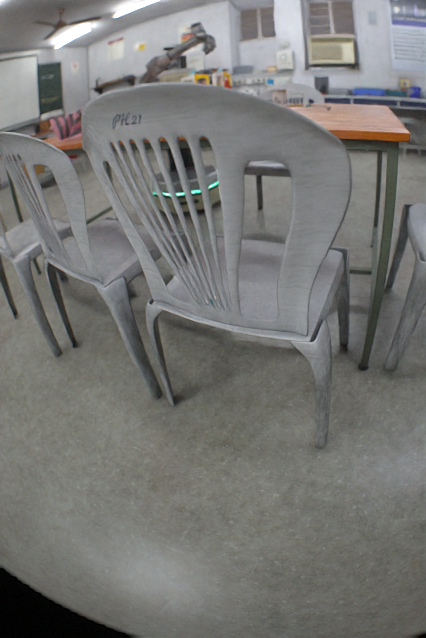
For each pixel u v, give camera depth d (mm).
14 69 3359
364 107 1255
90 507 320
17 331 937
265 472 548
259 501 455
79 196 580
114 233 976
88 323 1094
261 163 1734
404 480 456
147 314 645
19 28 2496
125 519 324
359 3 3568
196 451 605
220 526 369
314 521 384
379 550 253
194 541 308
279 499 461
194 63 4595
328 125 697
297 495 471
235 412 753
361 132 618
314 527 365
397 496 412
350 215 2069
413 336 989
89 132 422
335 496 454
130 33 4719
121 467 498
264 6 4274
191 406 766
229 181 375
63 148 914
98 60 5130
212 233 431
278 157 360
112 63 5058
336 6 3992
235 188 382
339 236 1800
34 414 567
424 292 750
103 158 442
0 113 3291
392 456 545
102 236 958
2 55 2982
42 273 1435
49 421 568
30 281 813
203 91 296
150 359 948
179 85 289
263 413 750
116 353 953
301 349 528
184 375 890
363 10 3594
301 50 4080
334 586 158
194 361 957
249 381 876
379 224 1909
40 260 1577
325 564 240
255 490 490
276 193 2559
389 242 706
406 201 2241
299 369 917
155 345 674
